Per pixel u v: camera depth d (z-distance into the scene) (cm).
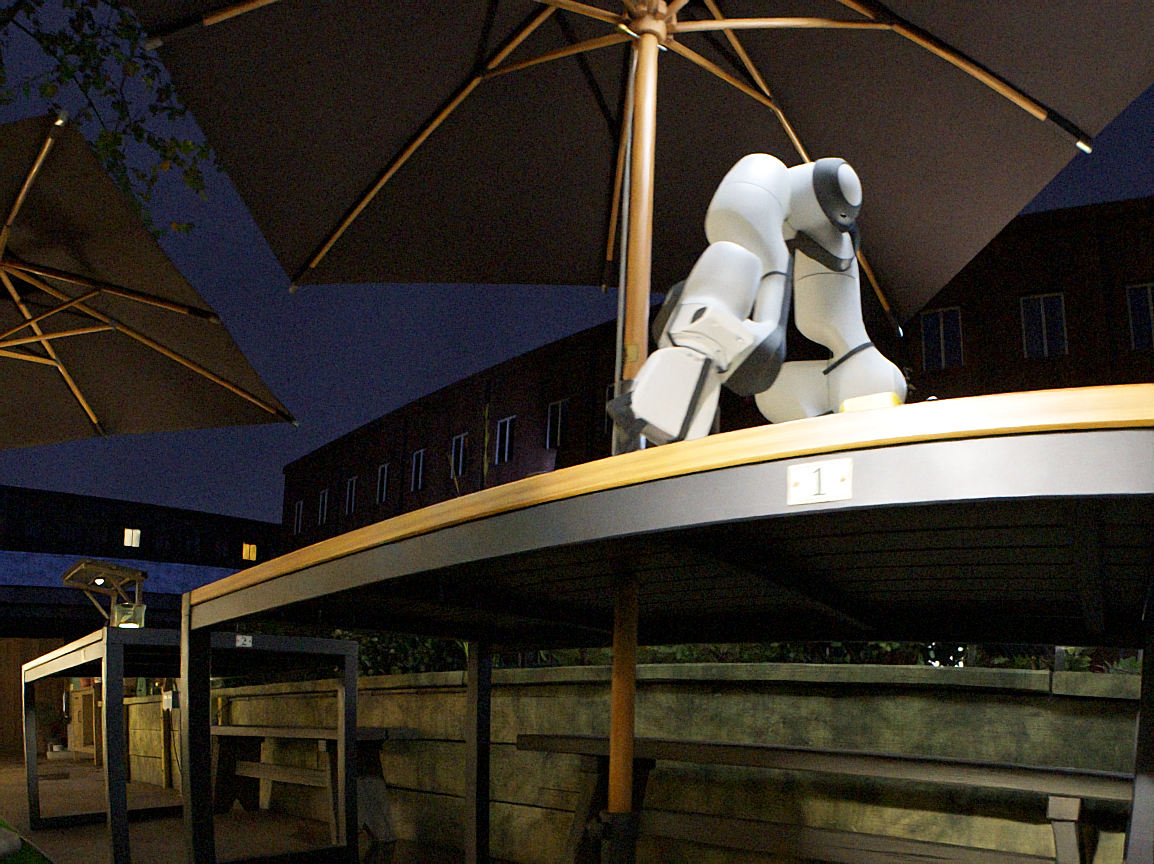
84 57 429.2
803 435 52.1
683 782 203.3
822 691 175.6
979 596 101.7
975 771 126.7
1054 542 68.0
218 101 104.9
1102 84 92.3
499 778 247.2
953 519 65.3
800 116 134.6
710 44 118.7
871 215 159.9
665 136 143.6
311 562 95.9
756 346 83.3
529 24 112.4
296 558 98.5
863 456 49.9
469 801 197.5
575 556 94.1
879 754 145.3
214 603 118.8
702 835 177.7
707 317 69.2
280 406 274.6
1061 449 41.4
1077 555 61.7
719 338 72.3
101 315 210.5
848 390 103.4
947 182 136.4
